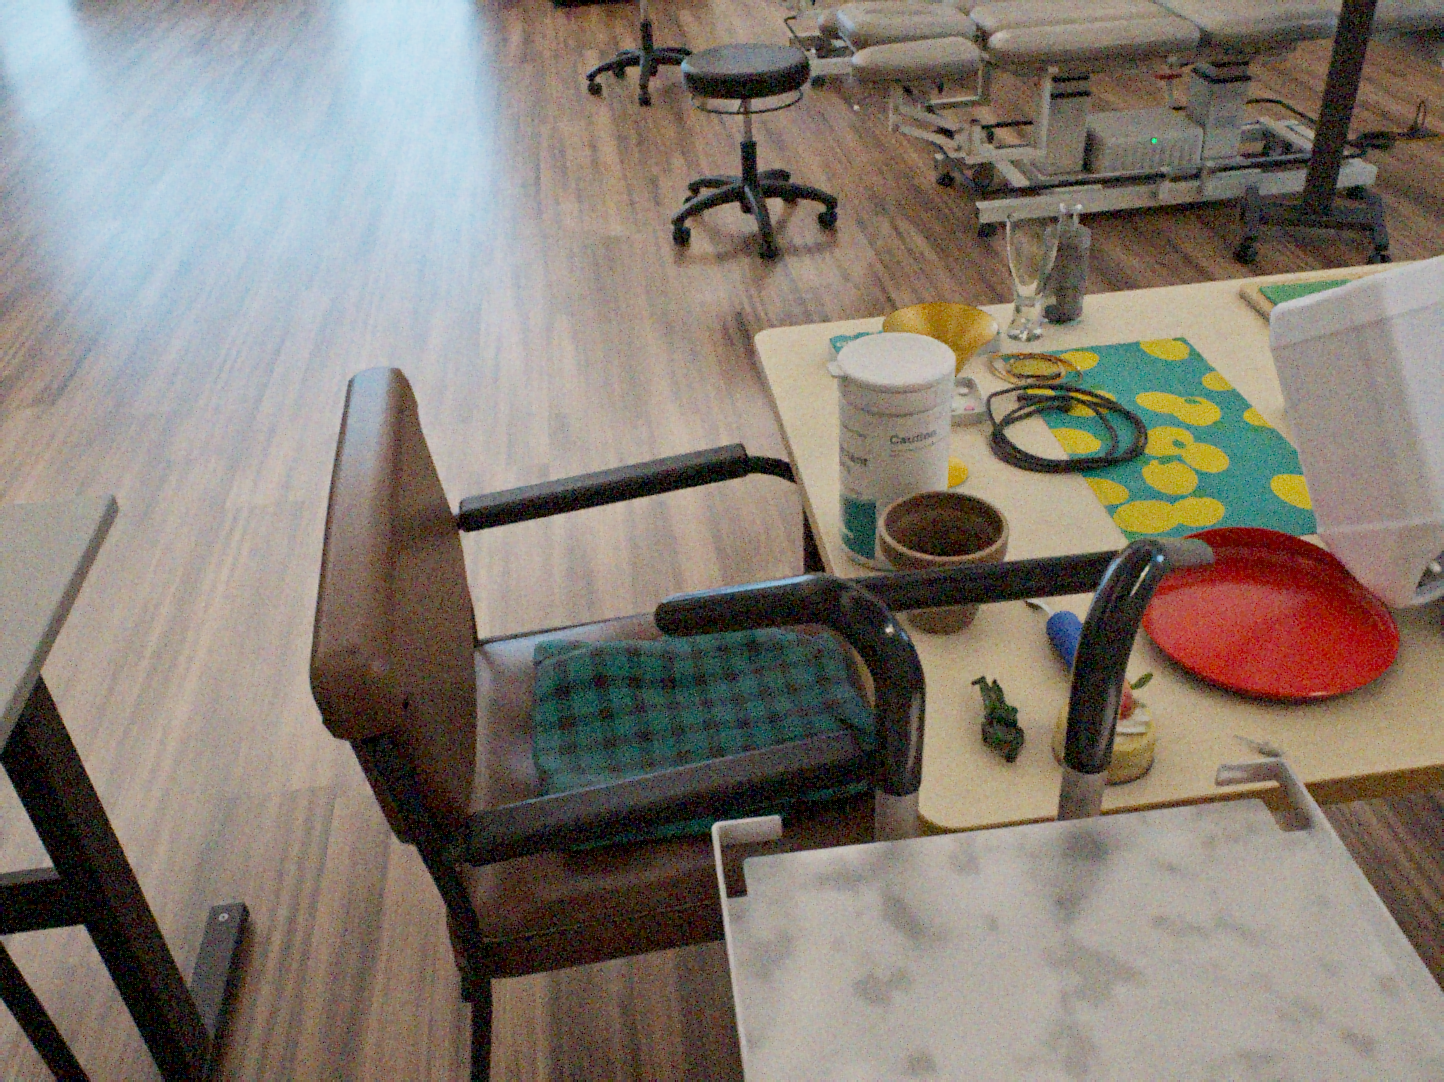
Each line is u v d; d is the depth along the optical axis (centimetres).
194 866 196.3
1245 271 355.1
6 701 118.4
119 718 225.9
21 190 478.0
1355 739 101.6
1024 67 367.0
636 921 127.5
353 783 209.2
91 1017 174.7
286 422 314.0
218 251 413.6
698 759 139.5
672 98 529.9
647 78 519.8
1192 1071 60.9
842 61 527.6
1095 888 70.2
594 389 319.1
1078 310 165.1
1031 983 65.4
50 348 358.3
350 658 101.9
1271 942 66.6
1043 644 113.4
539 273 383.0
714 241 396.2
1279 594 116.4
